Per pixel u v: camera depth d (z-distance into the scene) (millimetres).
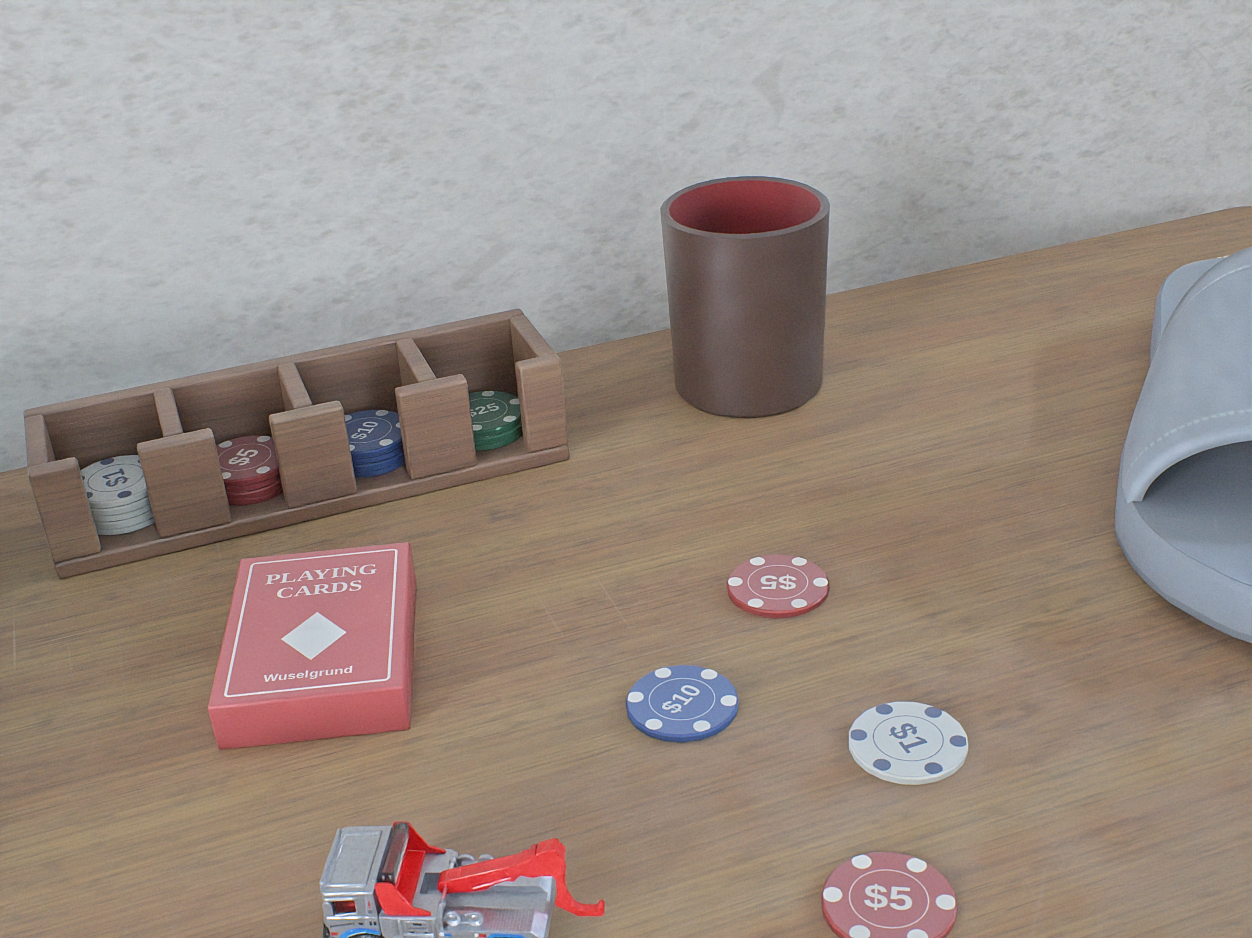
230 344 770
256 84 716
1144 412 608
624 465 684
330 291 775
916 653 556
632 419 720
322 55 721
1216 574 539
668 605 591
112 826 503
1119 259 844
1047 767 501
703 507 650
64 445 661
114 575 632
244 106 719
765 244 667
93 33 682
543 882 450
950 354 758
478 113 760
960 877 462
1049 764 502
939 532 623
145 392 663
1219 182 943
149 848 494
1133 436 608
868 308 810
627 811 495
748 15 786
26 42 674
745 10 784
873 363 755
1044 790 492
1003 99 862
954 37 833
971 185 881
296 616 566
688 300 694
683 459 686
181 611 607
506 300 812
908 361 755
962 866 466
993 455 673
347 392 696
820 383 730
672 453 691
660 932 451
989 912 450
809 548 619
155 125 709
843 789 498
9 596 623
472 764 519
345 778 517
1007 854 469
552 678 556
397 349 691
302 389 656
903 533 624
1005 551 609
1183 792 487
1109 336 765
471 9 735
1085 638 558
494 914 439
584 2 753
